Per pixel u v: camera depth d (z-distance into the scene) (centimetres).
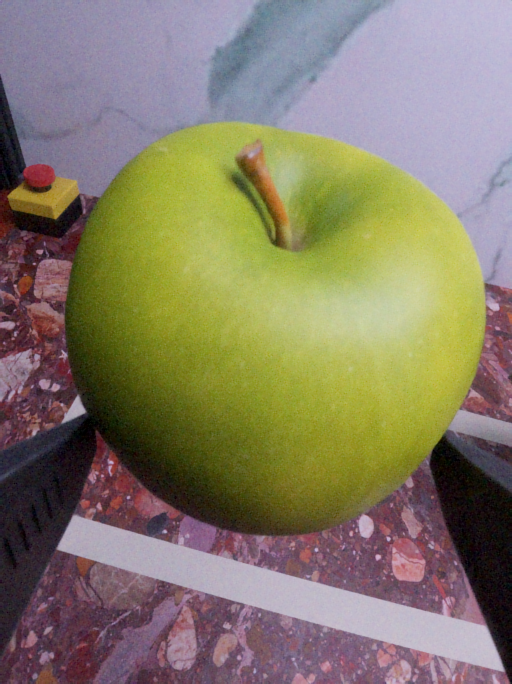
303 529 8.7
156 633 35.9
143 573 38.7
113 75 58.3
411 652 36.5
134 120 62.1
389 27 47.8
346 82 52.7
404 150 56.7
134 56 56.0
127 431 8.0
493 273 66.1
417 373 7.1
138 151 65.4
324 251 7.7
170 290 7.0
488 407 53.0
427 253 7.5
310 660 35.7
